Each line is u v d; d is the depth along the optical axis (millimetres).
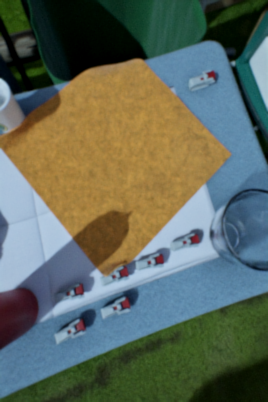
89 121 389
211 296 345
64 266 347
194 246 345
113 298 342
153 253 353
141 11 830
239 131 396
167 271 348
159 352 1137
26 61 1062
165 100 399
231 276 351
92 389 1105
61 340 320
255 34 374
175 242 344
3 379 322
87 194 366
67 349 329
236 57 1427
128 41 919
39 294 339
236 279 351
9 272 345
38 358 327
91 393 1102
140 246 351
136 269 348
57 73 648
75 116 391
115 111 394
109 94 401
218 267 353
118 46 924
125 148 382
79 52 895
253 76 409
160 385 1113
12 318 265
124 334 334
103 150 380
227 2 945
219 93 408
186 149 382
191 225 362
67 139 382
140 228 357
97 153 379
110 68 414
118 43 913
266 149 1343
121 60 985
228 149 389
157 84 406
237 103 405
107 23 837
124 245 352
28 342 330
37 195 367
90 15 801
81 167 374
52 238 355
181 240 344
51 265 347
